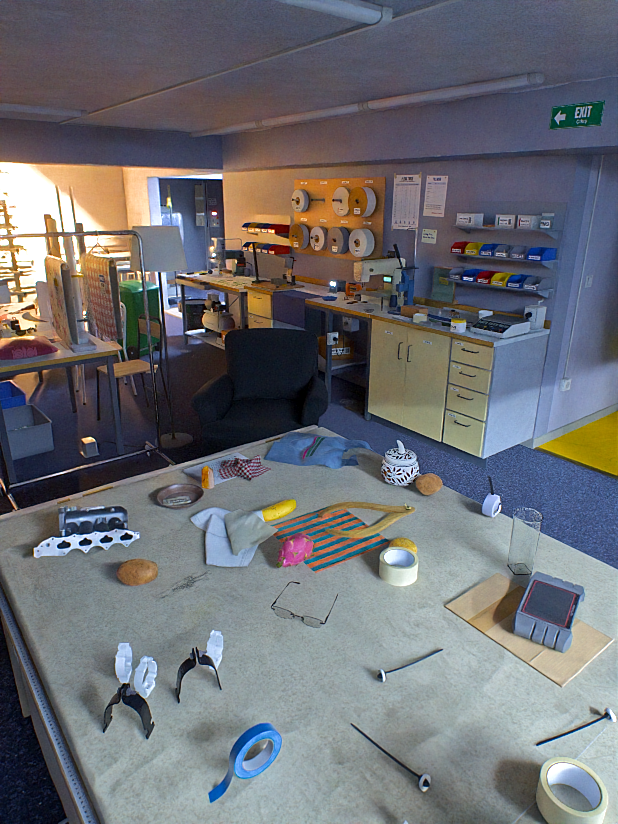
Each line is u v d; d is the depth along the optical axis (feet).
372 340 14.427
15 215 27.326
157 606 4.388
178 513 5.674
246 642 4.041
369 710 3.514
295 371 12.835
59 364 11.767
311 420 11.594
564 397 14.077
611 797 3.013
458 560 4.975
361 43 7.605
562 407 14.162
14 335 13.474
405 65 8.854
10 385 16.184
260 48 7.901
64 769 3.330
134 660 3.876
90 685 3.674
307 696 3.610
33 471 12.440
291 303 16.720
